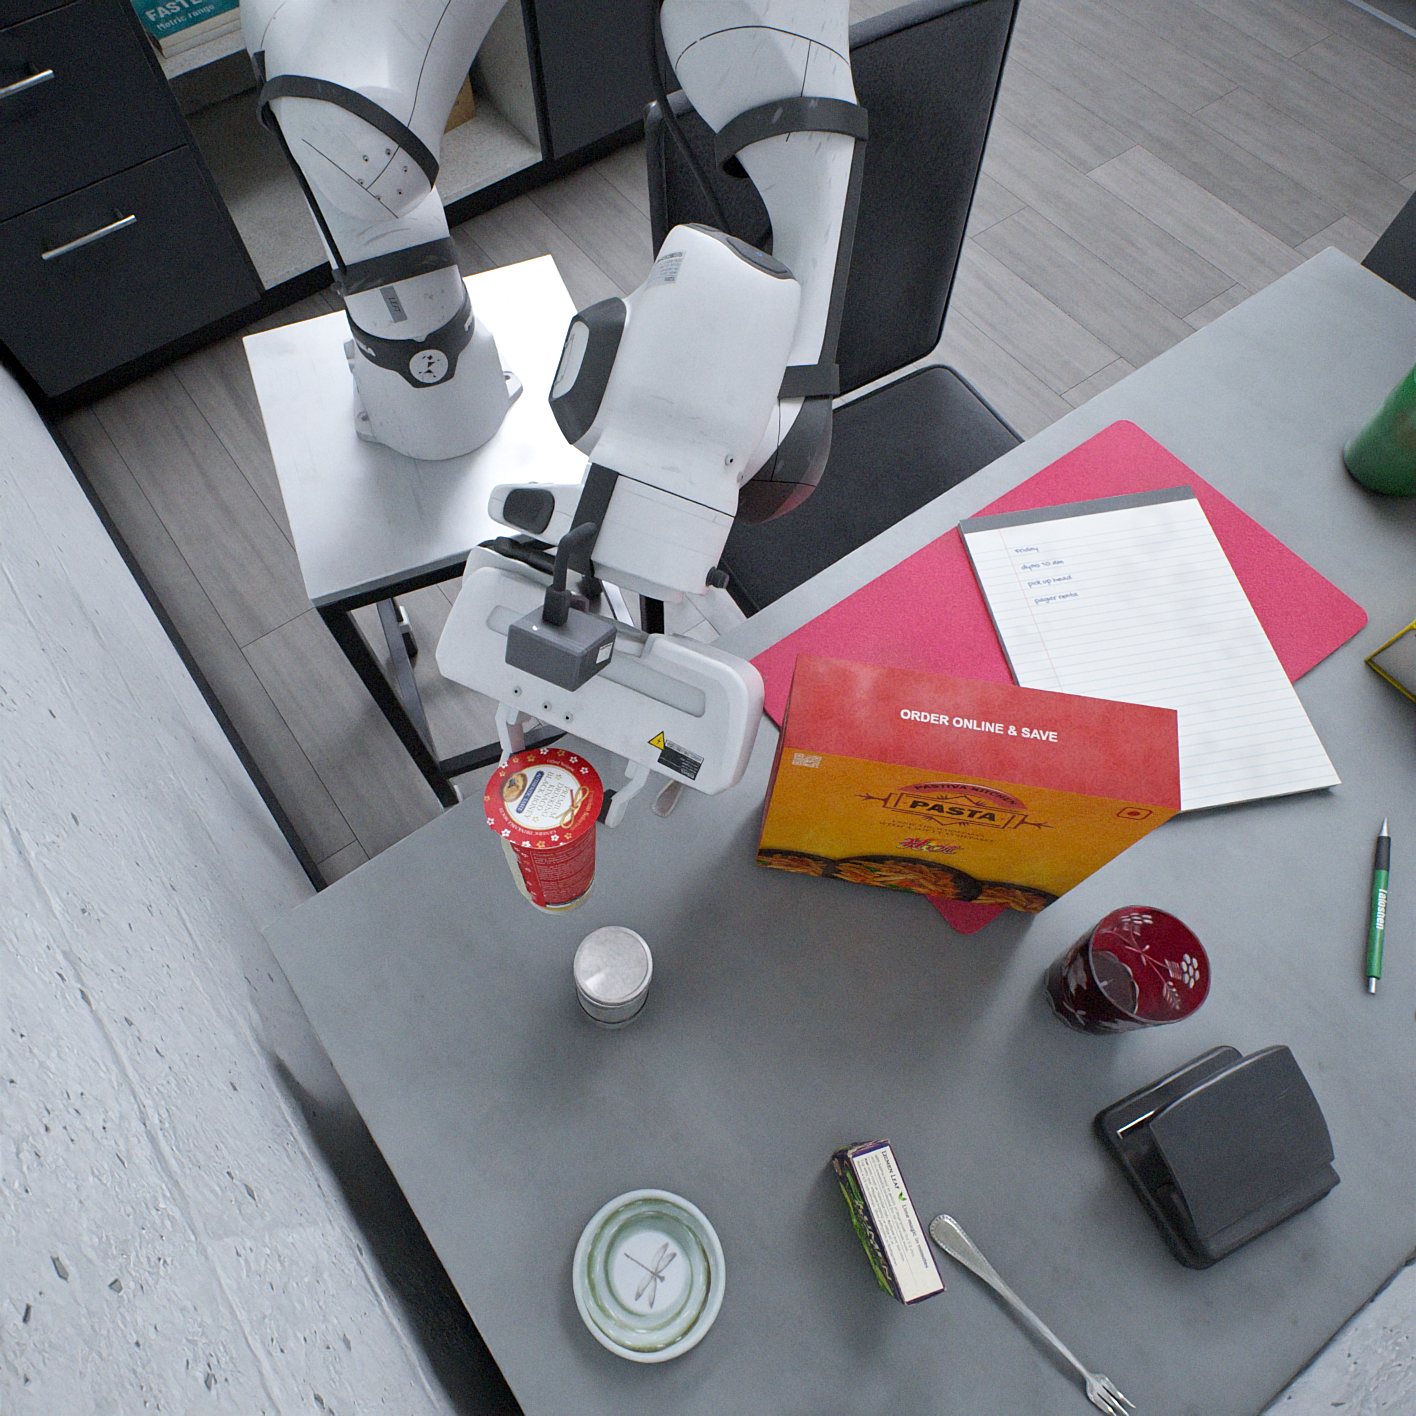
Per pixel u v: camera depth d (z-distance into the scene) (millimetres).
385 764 1561
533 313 1061
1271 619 778
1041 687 748
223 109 2116
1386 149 2147
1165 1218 588
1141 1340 575
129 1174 438
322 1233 607
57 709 770
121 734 906
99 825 692
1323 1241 595
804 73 520
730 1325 583
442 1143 629
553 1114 635
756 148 561
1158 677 750
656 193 890
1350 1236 596
